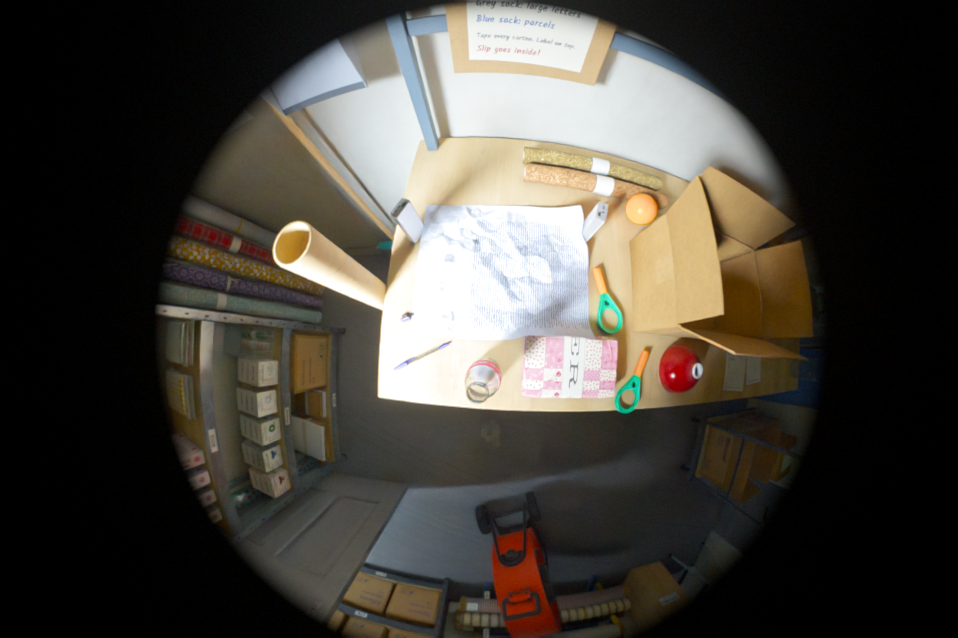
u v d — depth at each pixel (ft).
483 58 0.726
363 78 0.718
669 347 1.408
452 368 1.432
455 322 1.444
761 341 0.886
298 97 0.707
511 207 1.473
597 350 1.312
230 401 2.411
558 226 1.467
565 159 1.365
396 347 1.438
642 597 3.024
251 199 1.886
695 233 0.759
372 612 2.639
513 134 1.526
